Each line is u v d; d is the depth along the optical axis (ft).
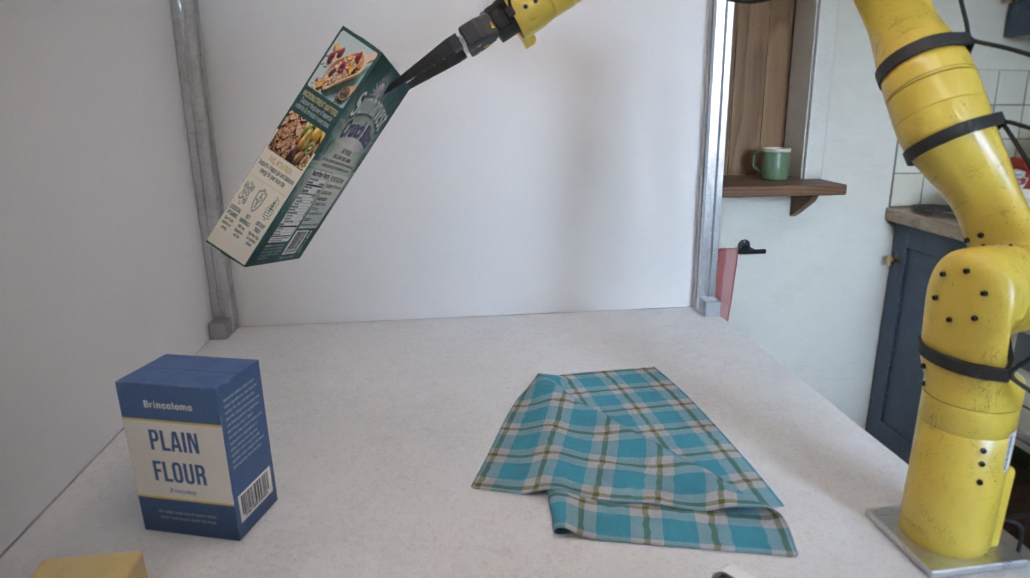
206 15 4.253
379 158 4.636
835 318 7.056
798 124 6.566
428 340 4.541
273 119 4.480
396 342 4.508
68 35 2.949
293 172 2.515
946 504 2.246
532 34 2.934
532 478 2.823
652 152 4.859
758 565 2.312
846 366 7.234
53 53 2.828
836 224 6.761
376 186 4.686
